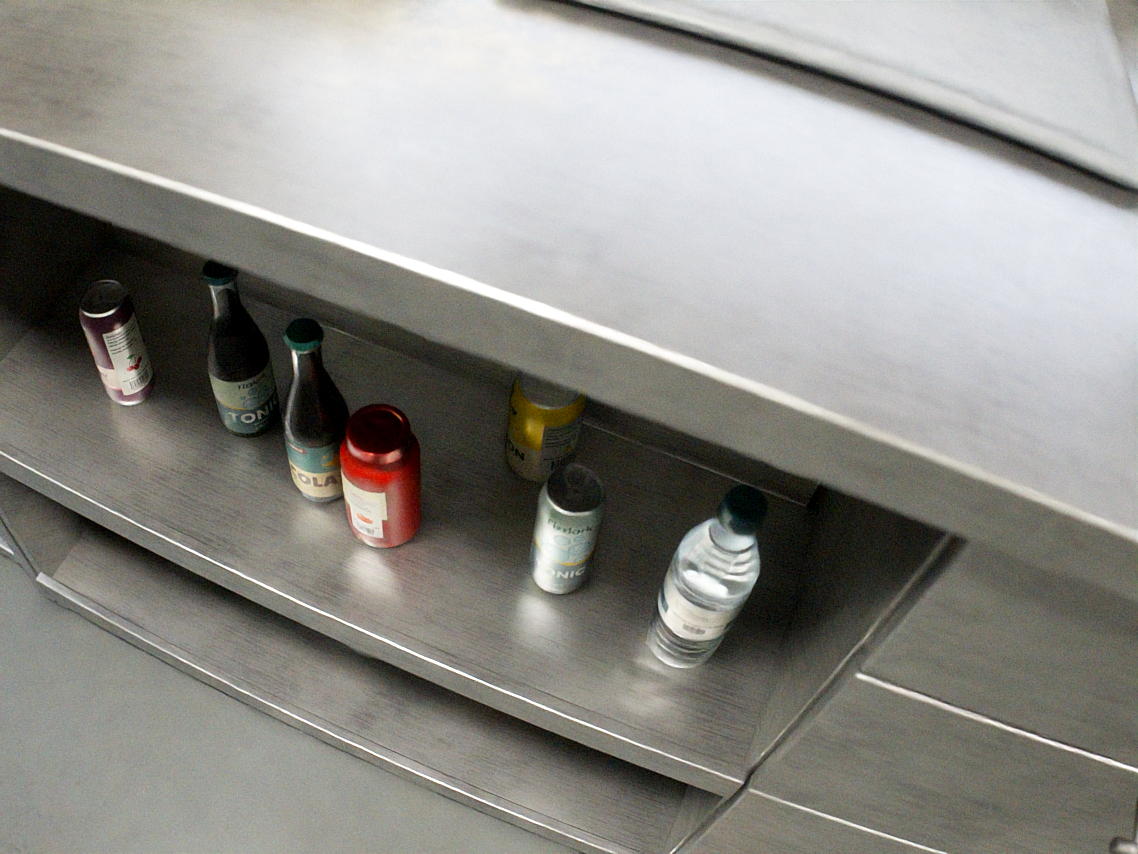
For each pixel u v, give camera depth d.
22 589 1.207
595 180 0.430
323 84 0.456
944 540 0.449
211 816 1.068
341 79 0.460
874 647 0.514
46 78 0.446
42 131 0.419
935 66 0.521
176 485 0.860
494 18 0.509
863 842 0.721
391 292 0.401
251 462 0.885
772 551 0.890
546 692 0.785
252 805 1.085
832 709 0.570
